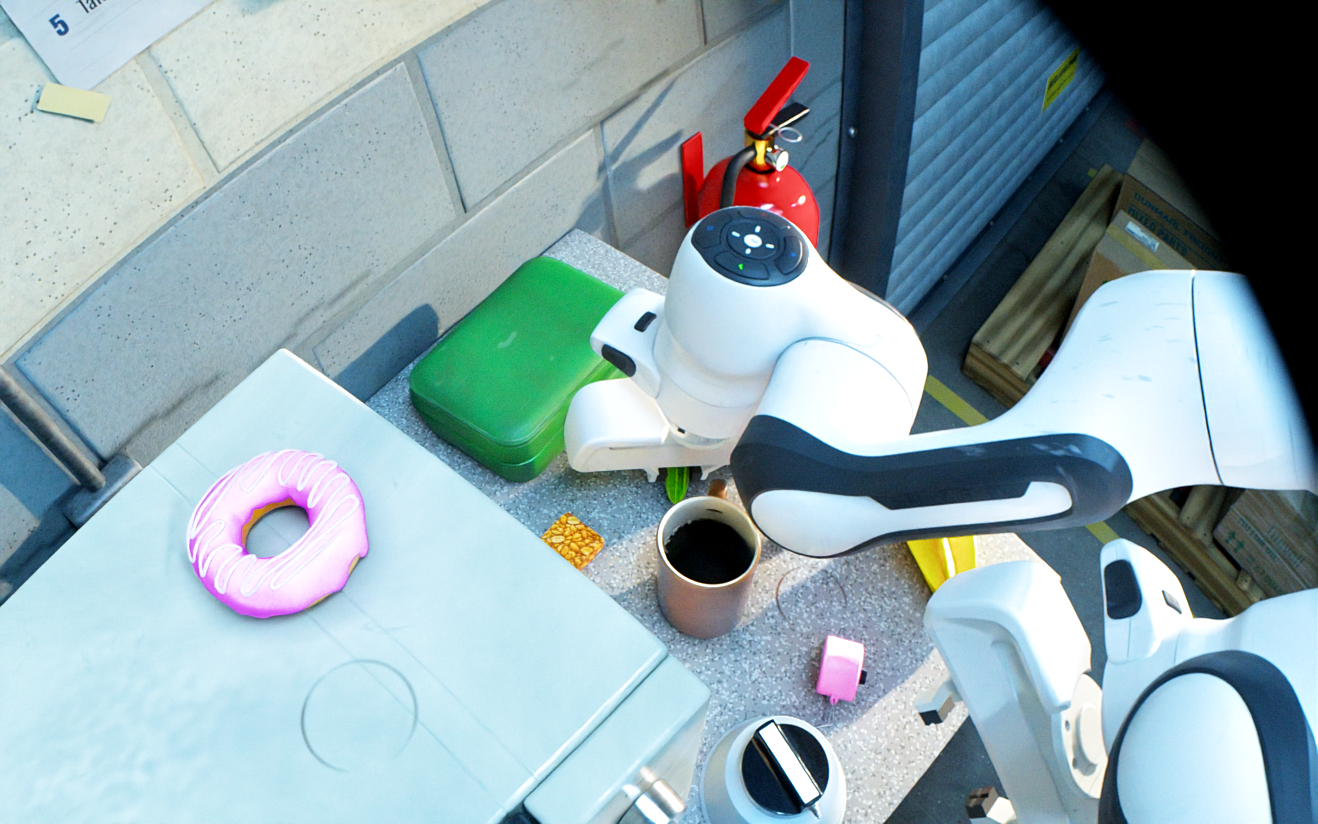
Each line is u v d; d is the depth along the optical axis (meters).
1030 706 0.381
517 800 0.479
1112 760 0.239
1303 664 0.204
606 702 0.474
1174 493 1.293
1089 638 1.330
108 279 0.637
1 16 0.433
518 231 0.844
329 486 0.523
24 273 0.589
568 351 0.758
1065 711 0.362
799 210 0.816
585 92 0.739
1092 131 1.502
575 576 0.498
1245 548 1.071
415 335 0.877
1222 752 0.187
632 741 0.466
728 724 0.704
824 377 0.464
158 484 0.610
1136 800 0.222
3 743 0.594
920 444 0.402
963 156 1.211
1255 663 0.189
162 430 0.779
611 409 0.659
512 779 0.481
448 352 0.797
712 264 0.460
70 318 0.641
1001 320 1.416
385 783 0.503
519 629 0.501
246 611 0.536
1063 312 1.361
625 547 0.772
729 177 0.796
